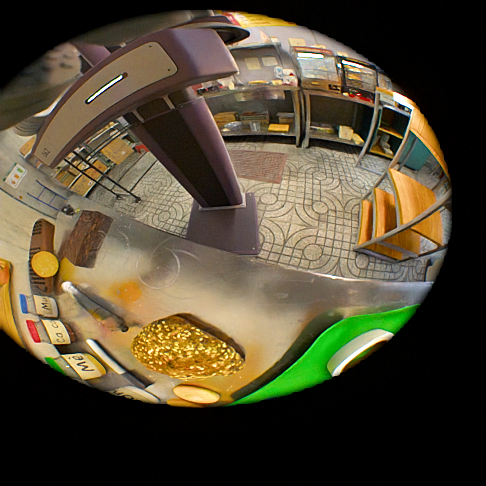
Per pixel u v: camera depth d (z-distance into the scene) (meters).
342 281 0.070
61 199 2.139
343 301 0.057
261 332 0.070
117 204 1.709
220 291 0.109
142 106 0.269
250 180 1.167
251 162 1.285
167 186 1.518
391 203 0.360
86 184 2.276
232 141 1.650
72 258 0.186
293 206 0.893
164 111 0.287
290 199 0.932
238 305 0.095
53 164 0.180
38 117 0.104
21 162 1.130
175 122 0.324
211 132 0.357
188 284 0.123
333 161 0.946
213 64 0.060
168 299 0.118
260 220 0.931
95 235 0.224
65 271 0.205
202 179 0.578
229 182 0.581
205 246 0.143
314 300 0.072
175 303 0.113
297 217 0.838
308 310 0.068
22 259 0.258
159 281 0.134
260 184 1.106
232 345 0.067
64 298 0.159
